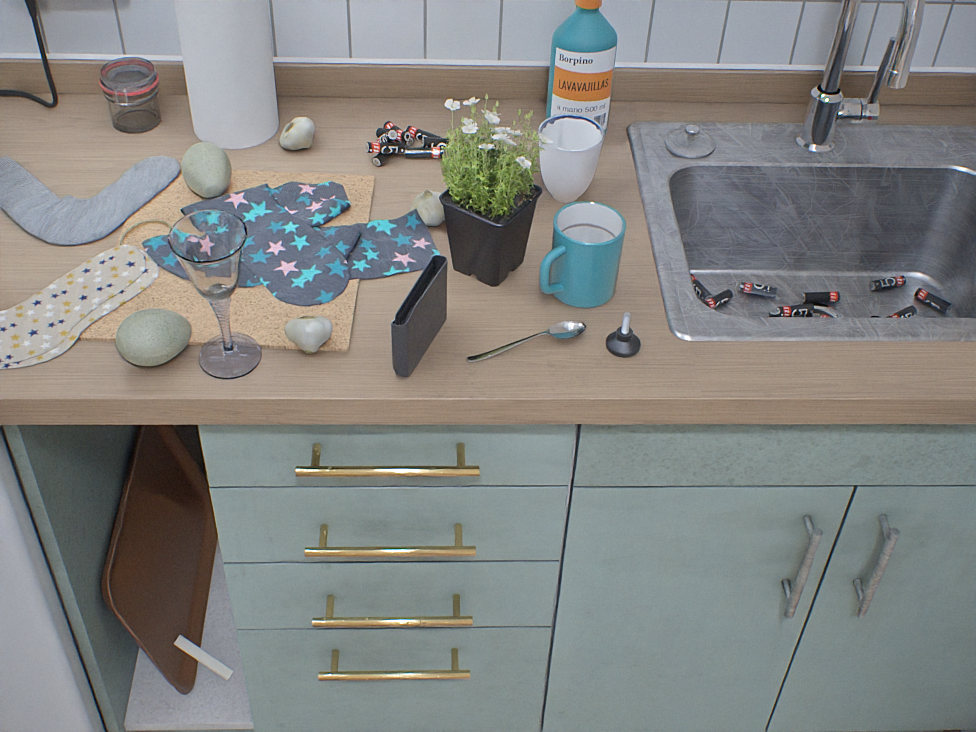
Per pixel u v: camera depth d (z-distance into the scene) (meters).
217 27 1.457
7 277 1.373
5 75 1.630
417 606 1.574
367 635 1.614
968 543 1.526
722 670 1.706
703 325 1.355
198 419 1.267
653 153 1.600
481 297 1.379
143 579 1.773
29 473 1.371
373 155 1.576
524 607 1.584
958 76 1.687
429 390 1.268
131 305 1.340
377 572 1.521
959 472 1.431
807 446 1.389
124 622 1.656
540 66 1.658
